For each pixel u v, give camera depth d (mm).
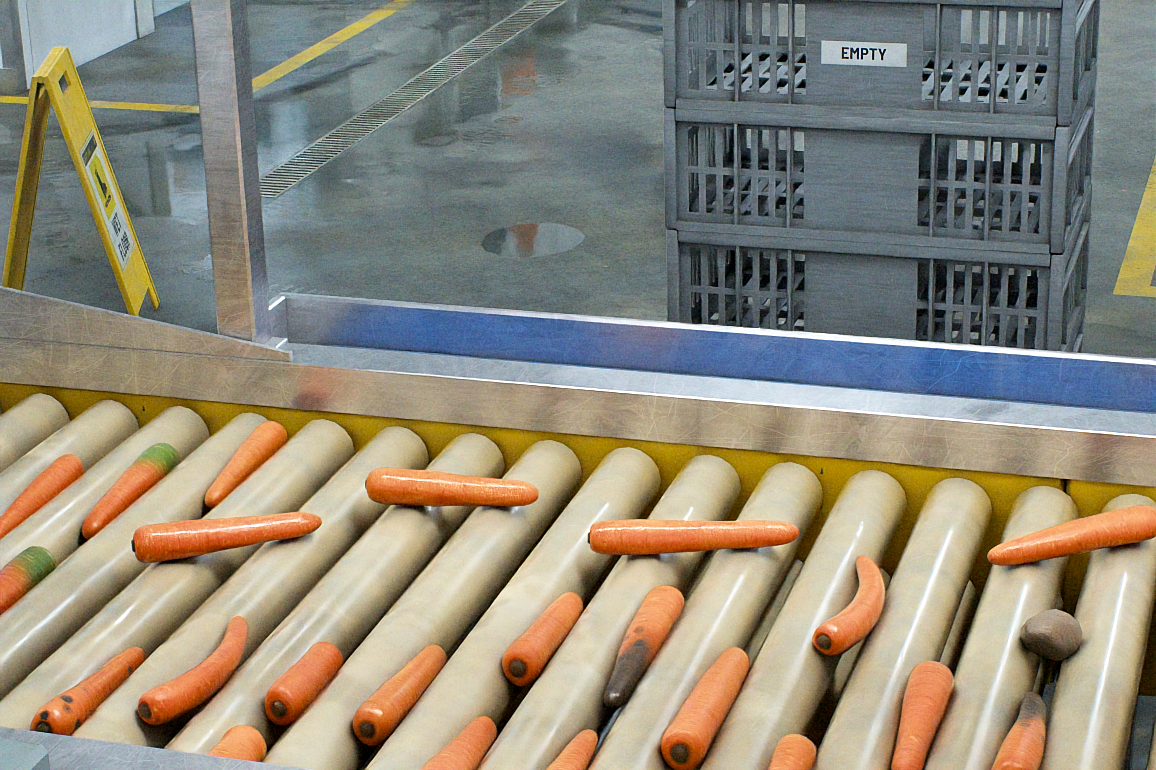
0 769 1448
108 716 1743
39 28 7497
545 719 1723
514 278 5567
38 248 5890
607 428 2206
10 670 1853
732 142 3972
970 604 2116
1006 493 2113
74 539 2090
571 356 2453
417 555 2042
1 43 7369
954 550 1985
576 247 5778
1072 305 3773
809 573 1942
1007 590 1899
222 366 2306
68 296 5531
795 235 3591
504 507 2081
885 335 3615
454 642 1919
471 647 1832
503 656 1810
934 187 3511
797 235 3590
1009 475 2106
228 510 2089
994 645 1810
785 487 2105
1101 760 1657
